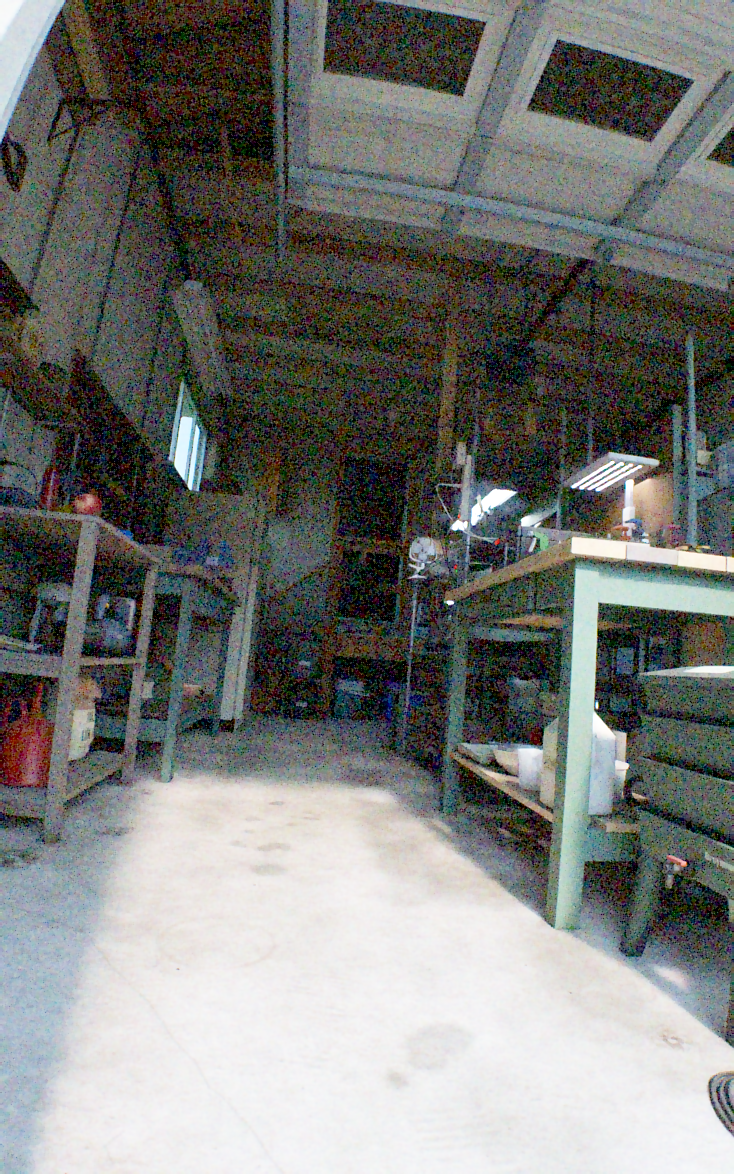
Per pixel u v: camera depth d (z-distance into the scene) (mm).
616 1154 606
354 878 1540
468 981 1041
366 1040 838
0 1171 463
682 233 2415
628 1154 604
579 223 2366
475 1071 777
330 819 2107
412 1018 907
